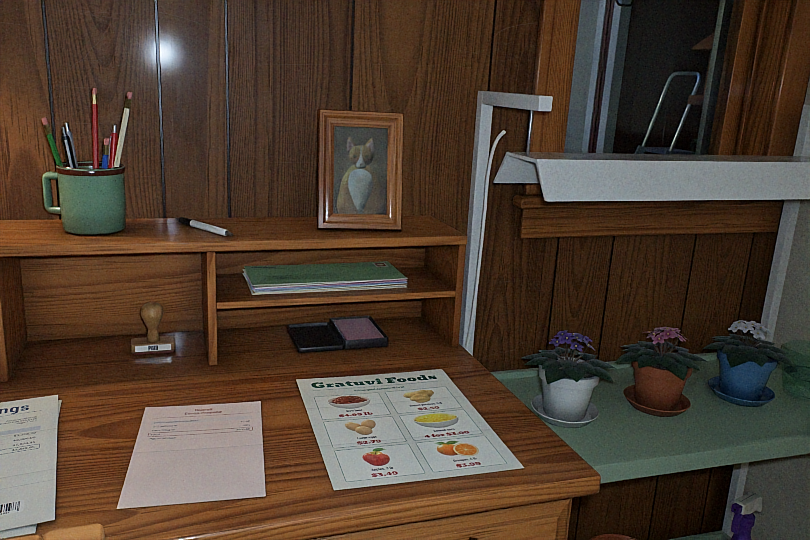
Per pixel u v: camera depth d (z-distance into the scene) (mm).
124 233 997
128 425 849
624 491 1645
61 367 999
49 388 934
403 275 1138
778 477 1614
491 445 844
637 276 1496
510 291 1408
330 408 915
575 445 1145
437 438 855
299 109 1185
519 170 1165
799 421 1276
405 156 1265
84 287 1089
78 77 1071
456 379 1027
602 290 1477
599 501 1628
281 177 1205
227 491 726
